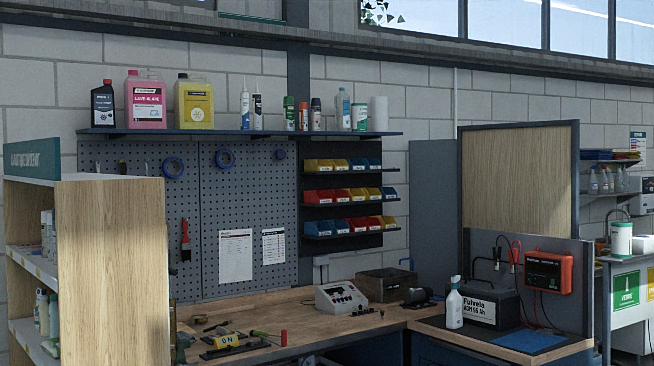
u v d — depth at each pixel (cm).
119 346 192.5
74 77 298.1
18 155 229.4
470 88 461.7
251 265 355.5
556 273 296.0
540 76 510.0
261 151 357.2
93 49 302.9
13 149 238.1
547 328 300.1
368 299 375.6
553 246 306.6
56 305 230.9
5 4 273.9
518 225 351.1
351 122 397.3
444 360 310.4
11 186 261.8
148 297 197.4
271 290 366.1
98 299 188.3
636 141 601.2
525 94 500.3
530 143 342.5
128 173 312.8
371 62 405.5
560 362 277.5
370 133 377.9
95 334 188.1
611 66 581.6
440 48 425.1
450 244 398.1
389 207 418.4
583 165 534.0
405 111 424.5
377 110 388.6
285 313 345.3
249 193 353.5
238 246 350.2
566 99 533.0
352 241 398.7
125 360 193.7
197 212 335.2
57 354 209.8
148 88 299.8
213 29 334.7
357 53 397.8
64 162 296.7
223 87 344.2
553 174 331.5
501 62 474.6
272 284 364.2
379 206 411.2
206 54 337.7
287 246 369.5
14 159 236.8
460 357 301.6
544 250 310.9
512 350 275.8
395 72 417.9
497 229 363.3
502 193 359.4
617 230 314.6
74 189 183.3
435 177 406.7
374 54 406.1
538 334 297.3
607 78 568.4
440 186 403.4
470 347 292.1
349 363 366.3
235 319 334.2
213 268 341.8
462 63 455.2
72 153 298.8
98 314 188.5
